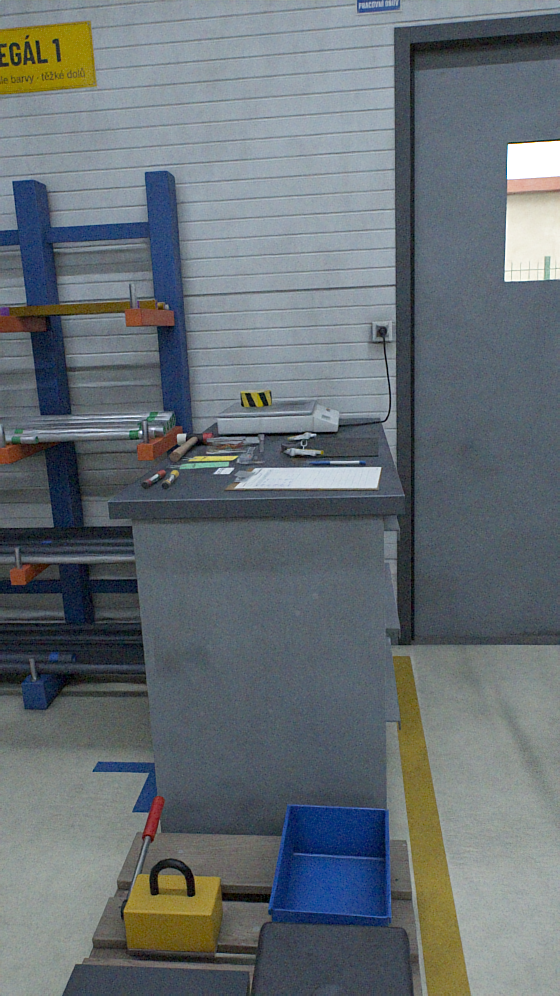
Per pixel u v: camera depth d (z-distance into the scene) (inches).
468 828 69.66
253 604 58.98
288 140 94.71
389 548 106.51
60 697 98.47
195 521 57.78
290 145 94.83
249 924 52.61
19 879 65.67
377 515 56.21
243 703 61.21
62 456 103.30
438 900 61.17
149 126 96.01
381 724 60.42
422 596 110.04
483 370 101.30
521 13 88.83
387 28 90.54
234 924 52.67
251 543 57.76
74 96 95.98
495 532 106.60
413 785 76.46
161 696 61.82
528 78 92.24
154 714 62.30
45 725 91.53
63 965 56.49
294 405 92.98
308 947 40.22
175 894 50.85
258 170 95.94
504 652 105.87
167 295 96.51
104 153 97.32
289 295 99.36
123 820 73.01
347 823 57.98
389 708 64.00
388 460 68.86
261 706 61.11
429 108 94.15
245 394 92.76
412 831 69.57
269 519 57.14
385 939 40.52
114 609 113.20
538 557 106.86
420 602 110.30
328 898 54.52
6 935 59.57
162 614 59.99
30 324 94.02
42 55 95.11
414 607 109.96
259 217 97.41
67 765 82.79
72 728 90.55
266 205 96.88
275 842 60.86
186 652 60.60
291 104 93.66
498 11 88.93
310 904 54.03
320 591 58.15
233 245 98.51
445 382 102.19
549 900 60.67
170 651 60.72
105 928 52.82
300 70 92.62
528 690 94.83
